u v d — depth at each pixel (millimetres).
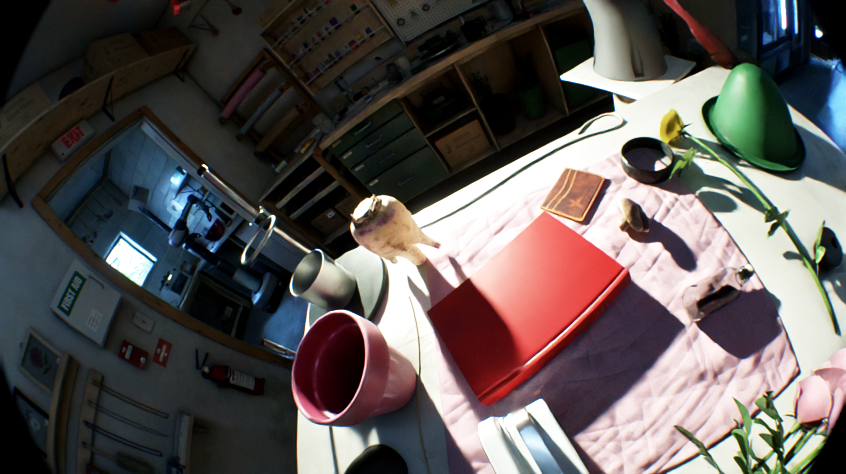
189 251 2464
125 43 521
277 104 1807
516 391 246
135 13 516
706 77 285
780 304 93
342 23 1437
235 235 2104
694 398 128
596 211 317
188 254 2661
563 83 1464
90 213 1279
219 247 2275
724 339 135
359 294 464
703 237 202
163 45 842
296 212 1909
